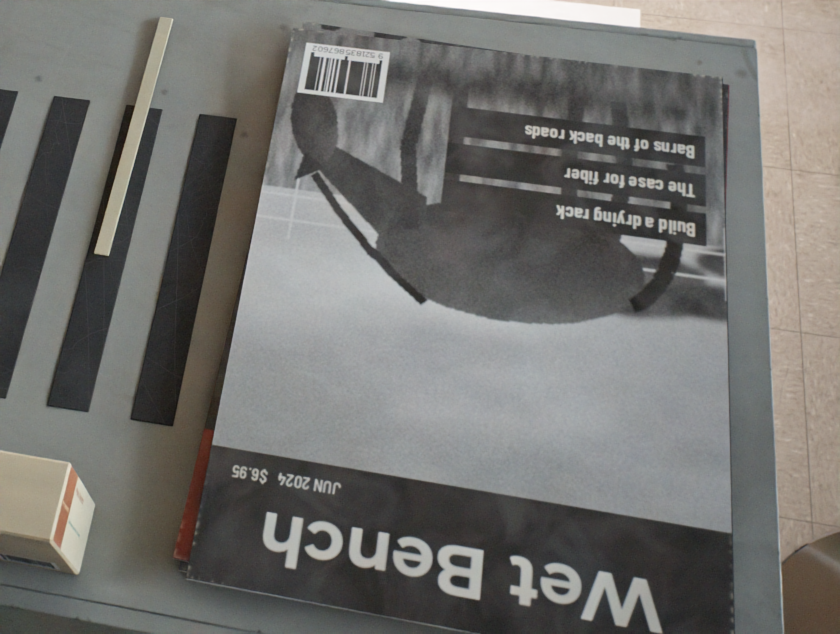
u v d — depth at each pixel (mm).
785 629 1697
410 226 551
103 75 619
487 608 466
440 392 510
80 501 478
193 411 525
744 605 470
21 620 519
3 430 526
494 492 488
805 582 1726
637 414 500
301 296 537
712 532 474
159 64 616
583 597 465
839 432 1841
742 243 547
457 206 555
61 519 450
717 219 542
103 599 487
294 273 543
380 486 492
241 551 483
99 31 633
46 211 580
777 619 467
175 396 528
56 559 470
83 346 543
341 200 560
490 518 483
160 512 503
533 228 546
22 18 641
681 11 2257
